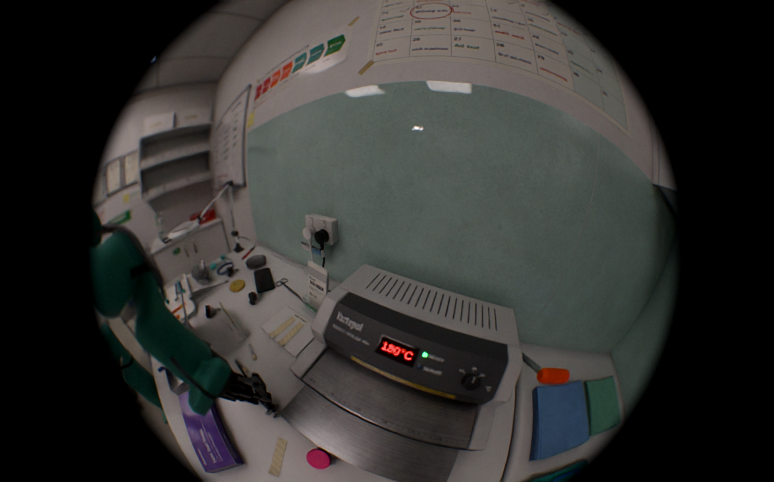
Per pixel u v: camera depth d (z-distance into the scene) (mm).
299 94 363
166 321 63
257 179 604
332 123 362
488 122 228
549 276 272
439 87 233
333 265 560
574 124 128
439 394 209
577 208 194
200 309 320
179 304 284
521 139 211
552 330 297
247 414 146
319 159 423
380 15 156
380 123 318
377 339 260
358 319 283
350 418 182
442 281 406
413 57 217
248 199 719
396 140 322
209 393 65
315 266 406
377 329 268
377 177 376
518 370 177
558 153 180
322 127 378
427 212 359
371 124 327
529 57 102
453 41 160
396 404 213
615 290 154
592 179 150
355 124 341
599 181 139
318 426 157
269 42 270
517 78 152
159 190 469
